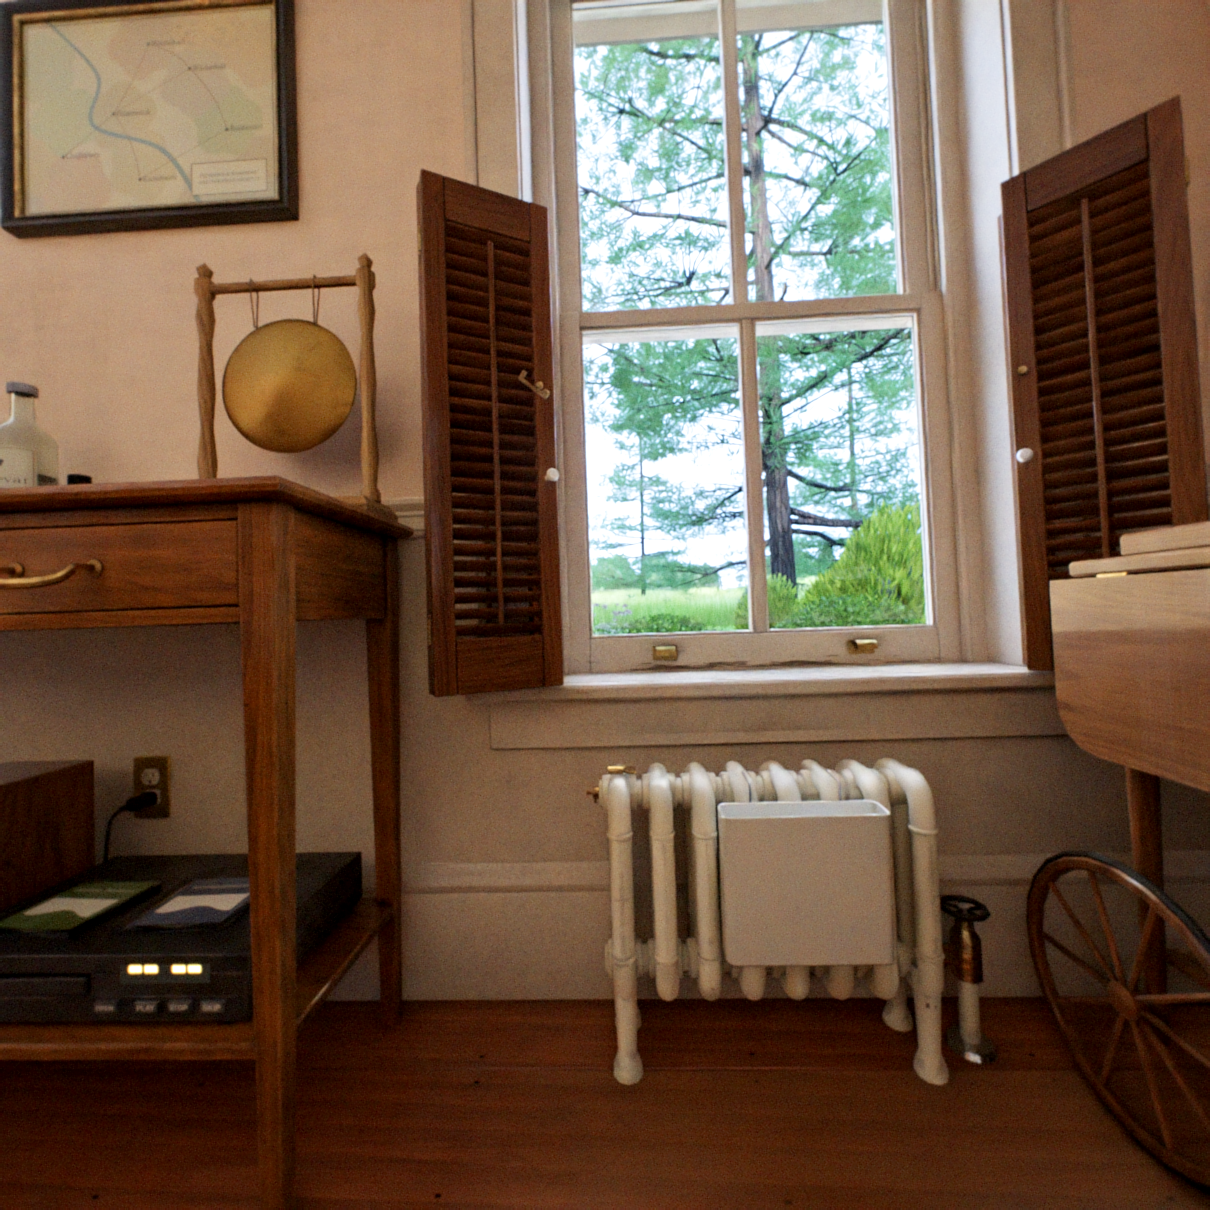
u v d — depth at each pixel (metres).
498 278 0.887
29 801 0.805
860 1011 0.897
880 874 0.704
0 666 1.030
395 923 0.908
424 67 1.027
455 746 0.990
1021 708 0.934
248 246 1.032
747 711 0.953
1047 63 0.961
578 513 1.140
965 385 1.097
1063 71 0.950
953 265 1.104
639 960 0.822
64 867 0.850
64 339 1.043
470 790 0.986
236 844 1.002
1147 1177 0.626
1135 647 0.610
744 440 1.137
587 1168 0.659
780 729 0.950
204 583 0.624
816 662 1.110
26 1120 0.750
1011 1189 0.619
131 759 1.014
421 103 1.026
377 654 0.912
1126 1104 0.717
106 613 0.628
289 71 1.015
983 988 0.920
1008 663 1.022
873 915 0.705
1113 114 0.971
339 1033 0.889
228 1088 0.790
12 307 1.049
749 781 0.766
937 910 0.757
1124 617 0.622
